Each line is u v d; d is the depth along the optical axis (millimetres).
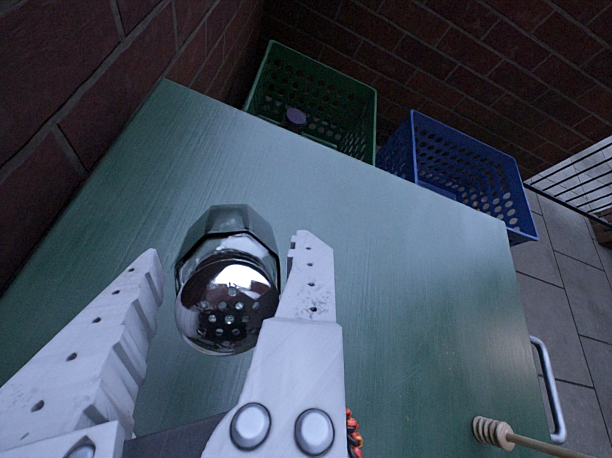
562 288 1356
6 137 169
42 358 57
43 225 225
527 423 265
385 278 273
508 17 777
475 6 767
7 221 190
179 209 224
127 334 67
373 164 759
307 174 290
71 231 190
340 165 314
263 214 251
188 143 252
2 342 155
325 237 266
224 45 569
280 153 288
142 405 167
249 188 257
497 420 233
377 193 318
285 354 50
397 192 332
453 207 360
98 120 250
